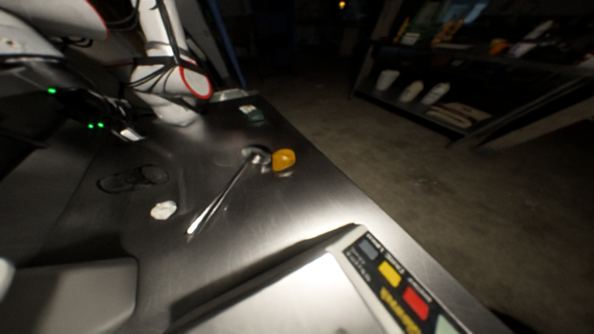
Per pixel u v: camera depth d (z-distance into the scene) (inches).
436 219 40.84
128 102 10.58
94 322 6.27
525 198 43.98
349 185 12.77
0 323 4.54
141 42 56.40
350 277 6.41
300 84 117.25
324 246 7.69
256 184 13.25
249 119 20.59
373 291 6.15
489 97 89.01
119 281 7.85
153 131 20.07
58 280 6.02
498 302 29.28
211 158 15.86
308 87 112.15
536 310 28.33
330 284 5.61
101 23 9.92
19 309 4.94
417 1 182.60
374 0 188.93
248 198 12.29
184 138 18.64
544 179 48.21
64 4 8.40
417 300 6.33
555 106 78.88
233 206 11.84
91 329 6.10
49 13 8.08
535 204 42.60
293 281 5.72
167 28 12.82
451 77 114.26
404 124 73.10
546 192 45.03
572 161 52.85
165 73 14.09
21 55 7.43
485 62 93.52
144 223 11.17
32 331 4.93
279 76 133.38
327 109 86.99
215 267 9.05
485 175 50.24
